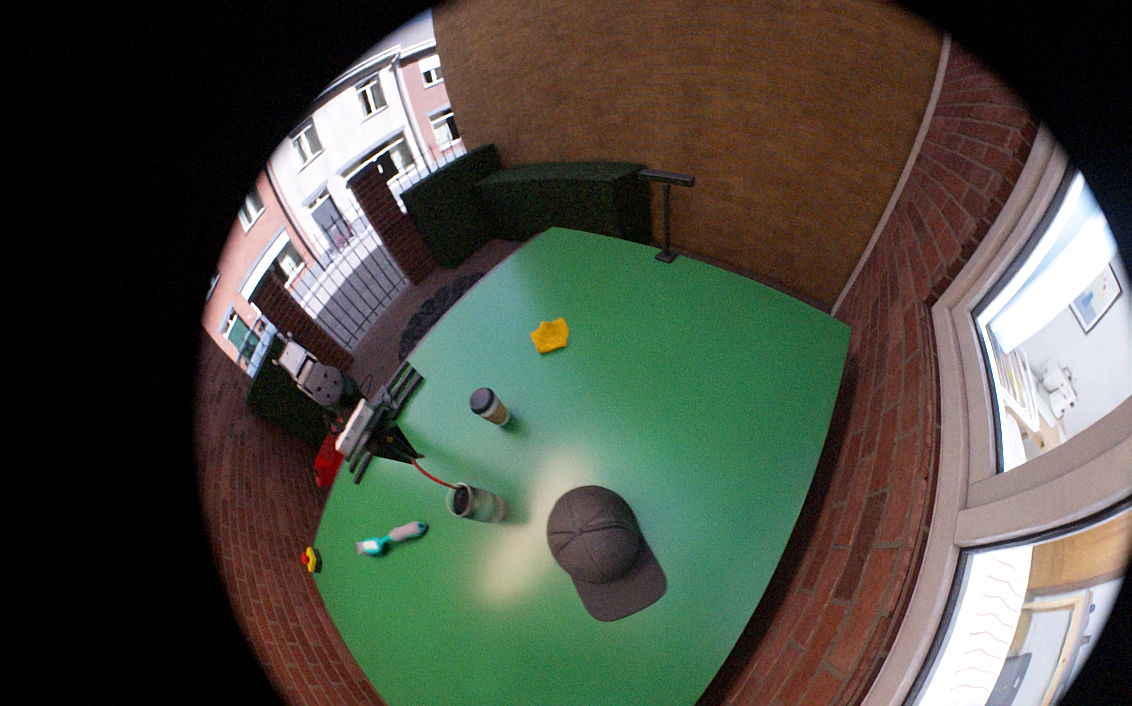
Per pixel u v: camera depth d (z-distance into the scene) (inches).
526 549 20.04
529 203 69.12
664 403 25.47
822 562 20.62
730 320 29.74
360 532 18.74
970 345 13.68
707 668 16.36
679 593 18.98
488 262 84.66
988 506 7.97
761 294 31.75
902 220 29.26
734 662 22.76
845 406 33.54
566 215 68.91
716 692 20.90
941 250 16.72
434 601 17.17
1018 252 7.43
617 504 19.28
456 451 23.36
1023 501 5.68
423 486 21.71
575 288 32.20
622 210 63.17
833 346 28.64
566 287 32.36
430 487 21.72
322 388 7.77
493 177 67.30
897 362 22.67
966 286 14.48
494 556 19.59
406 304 78.99
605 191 56.56
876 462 20.09
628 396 25.76
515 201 69.64
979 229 10.58
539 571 19.36
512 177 63.36
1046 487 4.44
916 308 21.22
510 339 28.95
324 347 52.39
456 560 19.11
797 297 73.91
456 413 25.08
